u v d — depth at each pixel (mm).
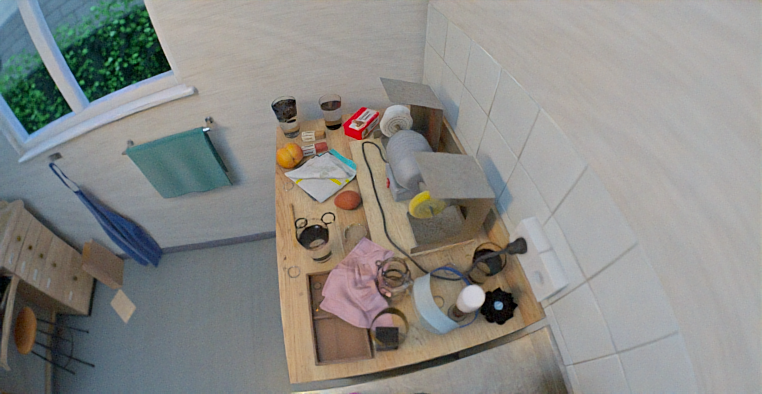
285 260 770
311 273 724
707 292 184
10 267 735
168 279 1613
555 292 498
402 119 875
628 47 267
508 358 582
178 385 1187
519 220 647
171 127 1029
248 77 966
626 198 331
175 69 888
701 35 152
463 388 548
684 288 223
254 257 1733
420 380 568
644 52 244
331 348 617
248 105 1059
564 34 380
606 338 367
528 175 586
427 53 1013
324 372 585
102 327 1331
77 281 1305
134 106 885
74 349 1172
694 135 201
